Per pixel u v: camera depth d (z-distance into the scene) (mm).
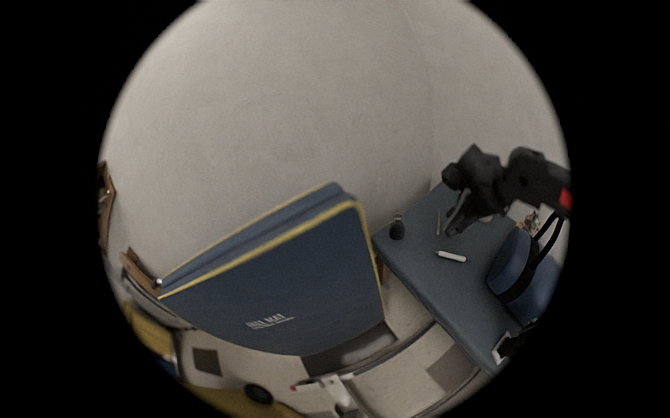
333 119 366
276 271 179
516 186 59
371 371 333
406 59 326
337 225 191
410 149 560
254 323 207
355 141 430
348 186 502
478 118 303
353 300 301
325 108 340
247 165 322
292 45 203
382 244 462
